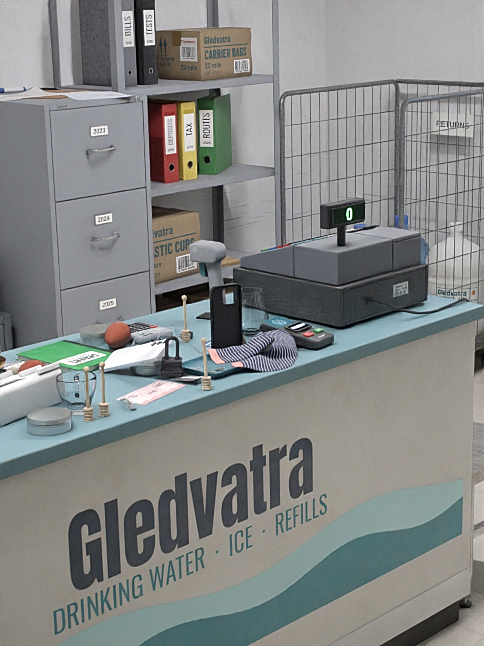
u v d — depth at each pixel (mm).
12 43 5101
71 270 4699
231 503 2844
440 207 6088
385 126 6222
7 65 5101
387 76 6155
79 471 2518
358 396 3102
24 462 2391
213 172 5562
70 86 5250
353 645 3251
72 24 5289
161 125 5295
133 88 5090
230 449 2813
